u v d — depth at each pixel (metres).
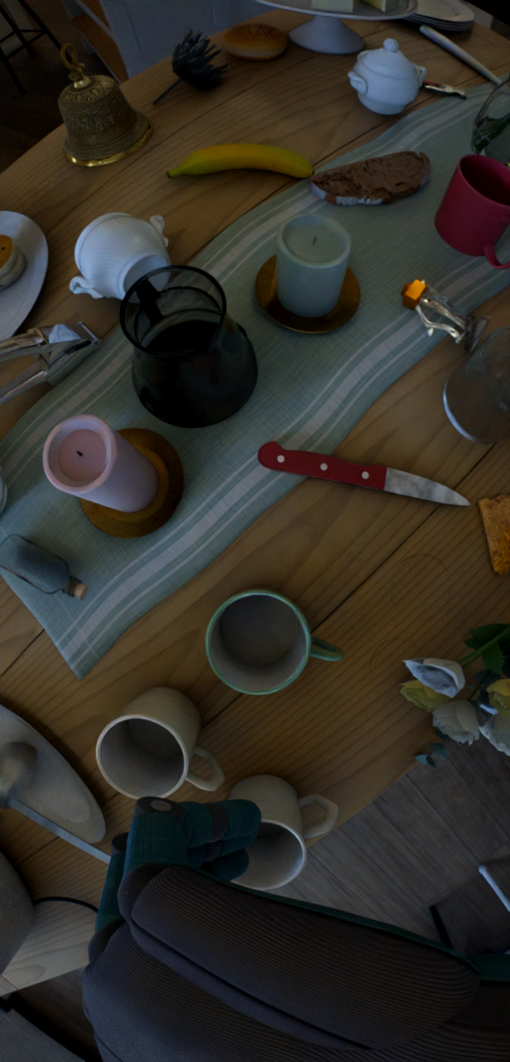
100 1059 1.409
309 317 0.395
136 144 0.414
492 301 0.353
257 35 0.326
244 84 0.383
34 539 0.471
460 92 0.304
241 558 0.429
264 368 0.413
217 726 0.442
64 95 0.336
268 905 0.063
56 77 1.196
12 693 0.489
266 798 0.378
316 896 1.167
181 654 0.446
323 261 0.310
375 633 0.406
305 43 0.344
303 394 0.406
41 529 0.469
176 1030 0.052
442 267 0.362
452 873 1.071
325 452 0.405
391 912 1.117
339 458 0.404
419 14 0.266
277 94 0.376
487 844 1.045
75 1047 1.431
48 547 0.468
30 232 0.444
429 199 0.354
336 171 0.361
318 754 0.422
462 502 0.374
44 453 0.315
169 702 0.402
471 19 0.234
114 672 0.461
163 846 0.088
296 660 0.355
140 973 0.063
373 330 0.386
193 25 0.581
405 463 0.391
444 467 0.382
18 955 0.524
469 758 1.058
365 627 0.408
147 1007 0.057
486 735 0.317
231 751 0.440
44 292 0.457
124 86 0.418
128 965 0.066
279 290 0.380
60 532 0.465
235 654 0.427
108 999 0.062
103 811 0.474
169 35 0.609
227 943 0.057
